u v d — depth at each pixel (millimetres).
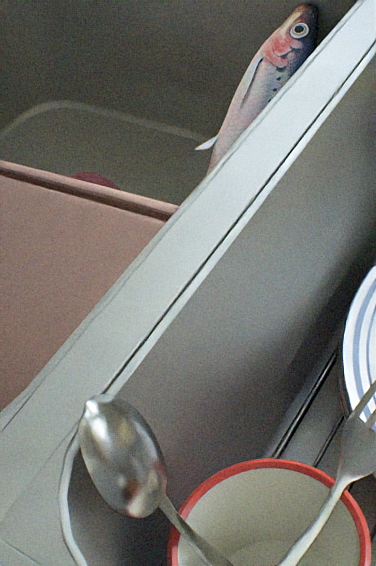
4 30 658
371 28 395
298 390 464
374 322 429
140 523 319
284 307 386
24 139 699
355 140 397
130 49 627
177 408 310
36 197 451
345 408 411
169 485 333
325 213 393
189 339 297
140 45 617
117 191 422
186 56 597
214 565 319
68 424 253
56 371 269
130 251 397
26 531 228
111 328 278
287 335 406
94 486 265
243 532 365
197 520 320
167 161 643
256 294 344
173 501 344
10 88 697
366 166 432
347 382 402
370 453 284
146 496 256
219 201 317
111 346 273
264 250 335
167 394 297
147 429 264
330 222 406
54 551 222
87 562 225
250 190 318
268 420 431
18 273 433
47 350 399
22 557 222
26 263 433
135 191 623
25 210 451
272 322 377
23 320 416
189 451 339
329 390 466
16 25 660
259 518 357
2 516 232
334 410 455
